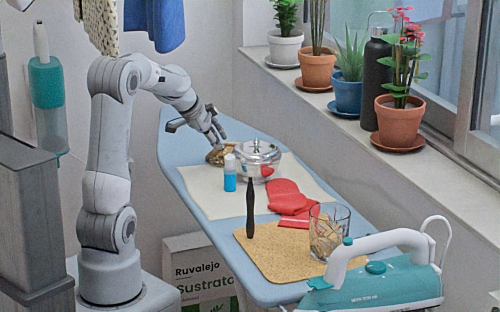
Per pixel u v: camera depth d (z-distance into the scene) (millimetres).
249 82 2740
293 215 1908
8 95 1728
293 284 1667
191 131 2395
